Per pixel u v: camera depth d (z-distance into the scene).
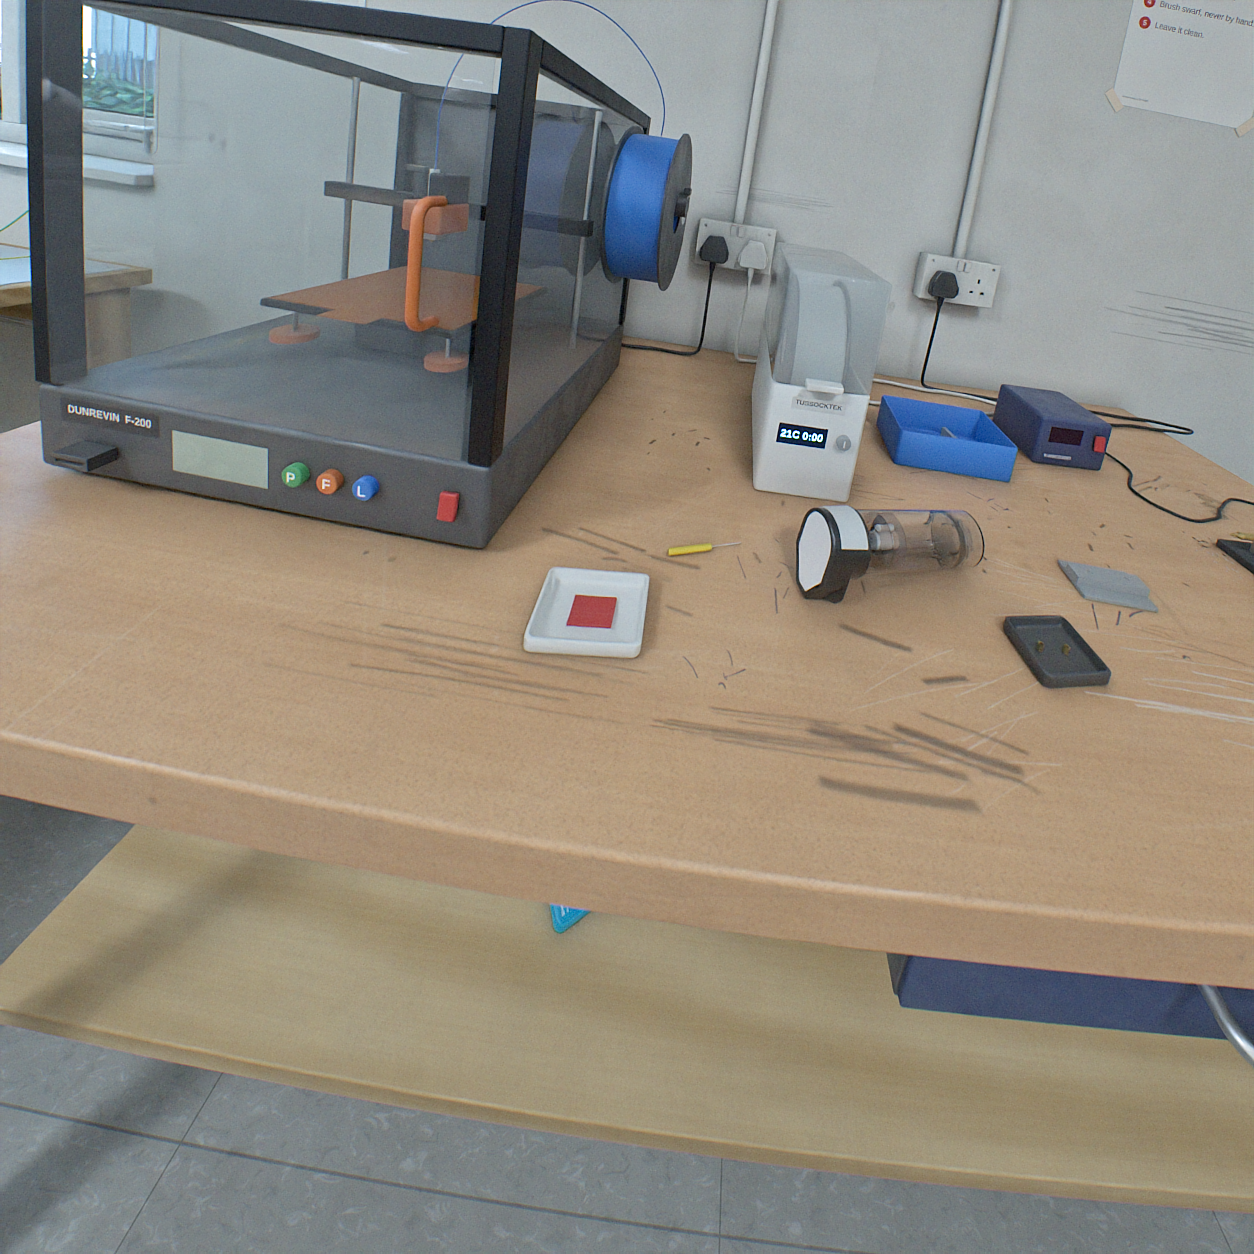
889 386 0.861
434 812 0.210
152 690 0.235
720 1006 0.462
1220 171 0.865
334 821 0.206
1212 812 0.253
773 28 0.835
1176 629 0.383
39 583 0.275
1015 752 0.274
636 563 0.378
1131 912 0.209
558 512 0.421
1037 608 0.389
